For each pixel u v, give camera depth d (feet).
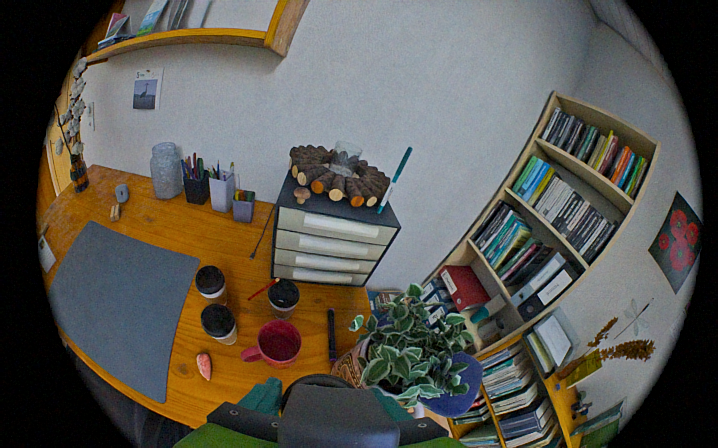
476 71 1.767
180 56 0.947
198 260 1.228
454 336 0.721
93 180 0.749
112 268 0.593
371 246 1.462
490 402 1.822
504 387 1.777
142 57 0.647
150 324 0.611
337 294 1.628
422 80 1.797
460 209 3.169
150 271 0.871
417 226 3.193
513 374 1.780
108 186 0.943
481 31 1.418
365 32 1.388
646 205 0.803
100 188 0.821
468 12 1.259
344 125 1.982
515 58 1.636
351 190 1.336
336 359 1.140
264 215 2.043
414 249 3.568
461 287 3.419
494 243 2.970
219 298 0.960
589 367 0.920
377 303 3.599
